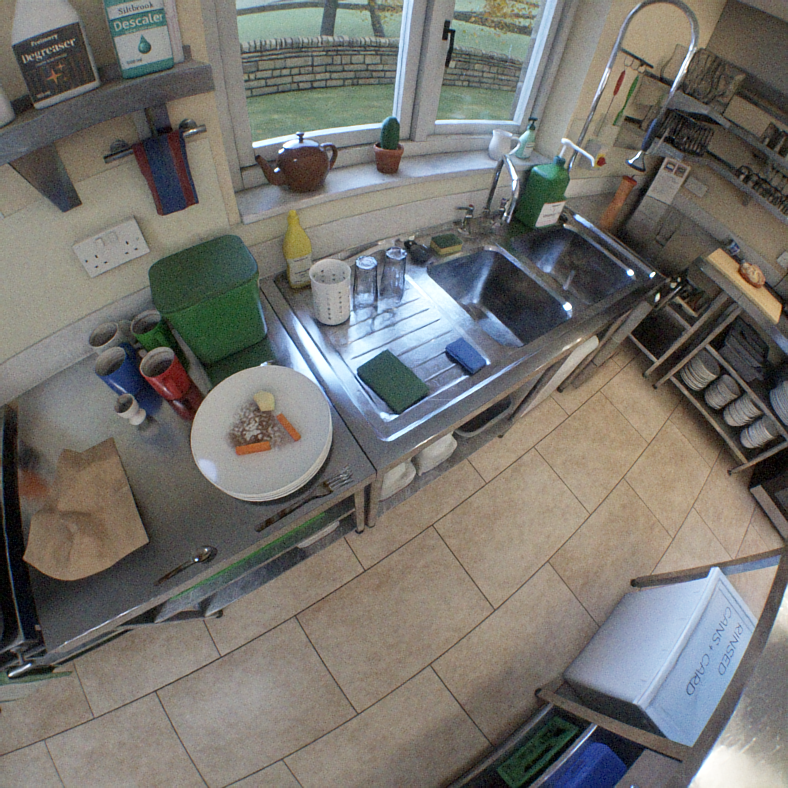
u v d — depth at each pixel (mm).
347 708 1008
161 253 652
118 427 601
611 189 1648
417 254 994
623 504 1576
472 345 857
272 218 769
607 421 1853
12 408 607
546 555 1410
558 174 1060
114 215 520
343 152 854
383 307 896
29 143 240
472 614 1251
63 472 495
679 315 1700
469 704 1051
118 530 488
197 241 690
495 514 1497
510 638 1205
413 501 1493
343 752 911
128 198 516
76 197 441
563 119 1059
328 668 1085
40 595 396
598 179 1486
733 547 1467
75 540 437
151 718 847
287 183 742
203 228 676
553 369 1197
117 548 475
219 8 416
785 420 1321
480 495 1540
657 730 617
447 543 1406
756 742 337
